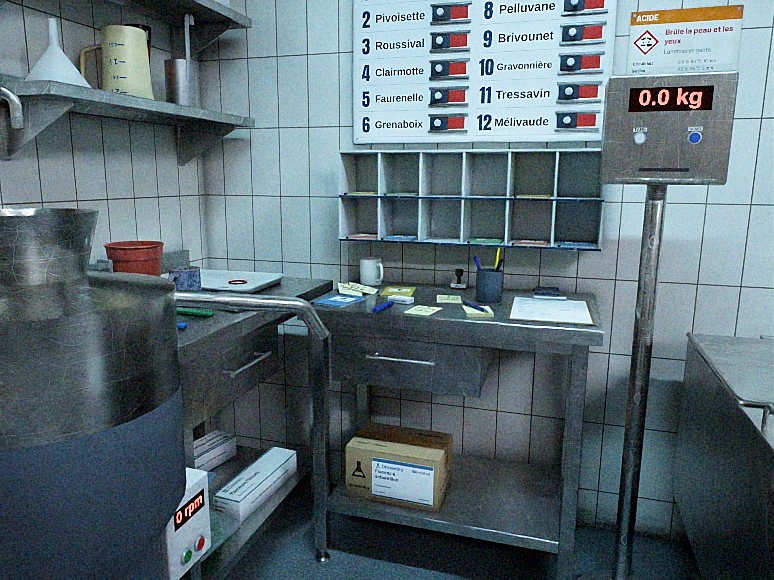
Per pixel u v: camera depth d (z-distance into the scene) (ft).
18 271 2.693
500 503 5.948
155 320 2.845
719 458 4.365
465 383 5.378
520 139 6.206
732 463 4.049
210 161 7.440
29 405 2.437
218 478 6.402
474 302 5.840
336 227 7.084
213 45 7.147
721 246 5.880
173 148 6.892
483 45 6.150
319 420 5.842
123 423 2.706
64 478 2.550
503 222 6.449
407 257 6.883
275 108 7.050
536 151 5.724
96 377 2.577
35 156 5.114
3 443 2.428
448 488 6.214
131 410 2.734
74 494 2.585
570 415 5.081
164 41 6.626
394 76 6.484
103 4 5.741
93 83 5.682
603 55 5.830
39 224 2.653
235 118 6.572
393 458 5.816
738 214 5.786
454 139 6.411
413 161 6.629
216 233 7.599
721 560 4.156
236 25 6.828
